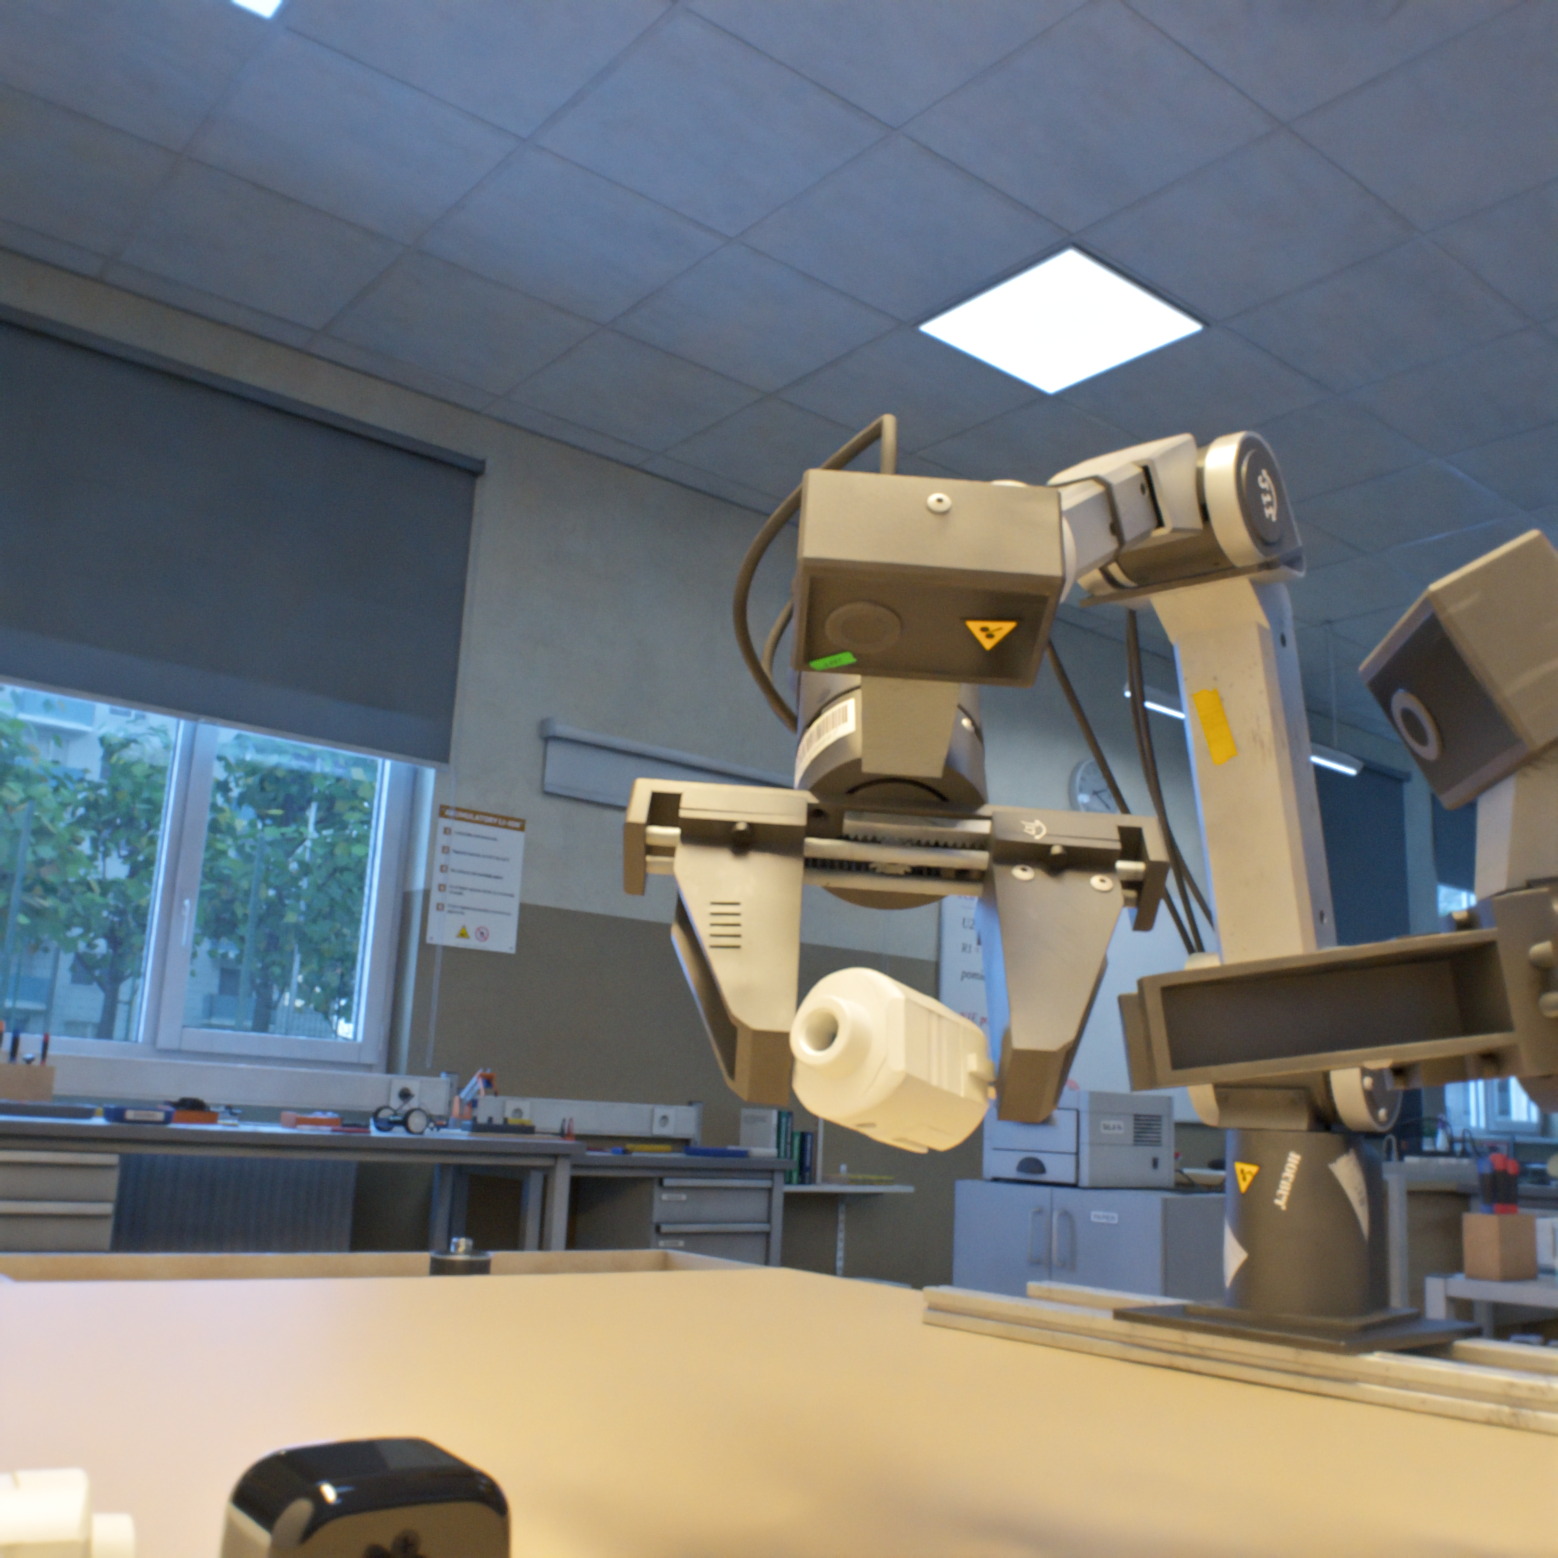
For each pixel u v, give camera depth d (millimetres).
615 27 3056
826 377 4499
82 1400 527
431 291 4113
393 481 4610
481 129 3405
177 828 4188
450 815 4555
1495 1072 320
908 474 5150
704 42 3090
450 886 4551
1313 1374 674
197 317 4294
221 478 4263
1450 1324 727
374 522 4548
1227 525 681
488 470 4772
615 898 4922
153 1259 2178
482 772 4679
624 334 4301
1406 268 3760
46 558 3927
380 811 4589
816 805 425
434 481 4700
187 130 3441
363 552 4512
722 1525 416
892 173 3500
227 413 4302
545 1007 4704
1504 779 364
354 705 4423
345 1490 255
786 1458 504
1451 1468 523
